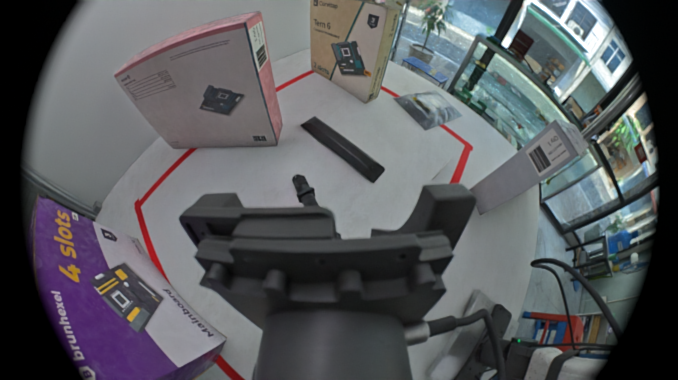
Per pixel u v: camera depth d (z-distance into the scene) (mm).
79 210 164
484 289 270
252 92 250
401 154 405
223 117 292
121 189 291
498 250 310
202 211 50
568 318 60
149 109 230
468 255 305
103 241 131
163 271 234
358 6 272
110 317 57
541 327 599
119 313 74
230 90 240
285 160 372
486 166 423
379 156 396
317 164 374
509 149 481
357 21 304
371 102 485
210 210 51
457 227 60
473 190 360
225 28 147
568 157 128
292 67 558
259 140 363
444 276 285
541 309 734
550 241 1049
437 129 463
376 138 420
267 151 380
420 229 65
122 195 284
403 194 358
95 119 162
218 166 353
